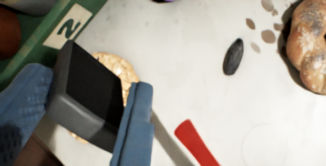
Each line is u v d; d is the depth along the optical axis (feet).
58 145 1.130
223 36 1.008
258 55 1.014
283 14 0.980
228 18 0.994
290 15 0.980
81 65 0.475
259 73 1.027
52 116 0.396
